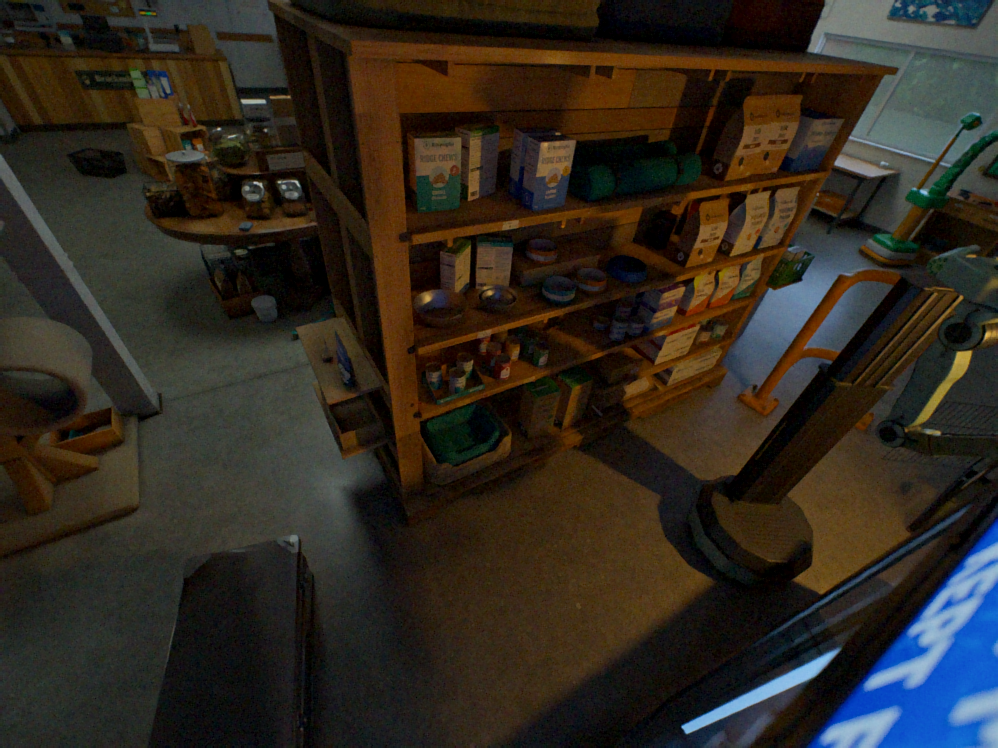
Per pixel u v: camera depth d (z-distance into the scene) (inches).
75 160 195.84
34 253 75.44
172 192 114.94
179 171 110.59
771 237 99.31
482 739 65.69
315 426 106.34
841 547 95.63
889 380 65.69
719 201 84.22
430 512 90.14
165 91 186.45
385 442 79.85
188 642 59.70
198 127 198.33
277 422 106.13
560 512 95.36
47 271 77.84
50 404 78.37
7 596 73.54
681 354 112.81
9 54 213.99
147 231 168.21
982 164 201.27
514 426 104.29
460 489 91.01
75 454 88.30
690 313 102.38
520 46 45.06
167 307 134.94
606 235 90.70
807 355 123.44
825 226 244.65
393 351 61.73
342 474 97.16
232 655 59.09
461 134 55.24
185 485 91.58
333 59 49.66
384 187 46.75
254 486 92.93
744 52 70.35
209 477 93.48
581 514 95.49
